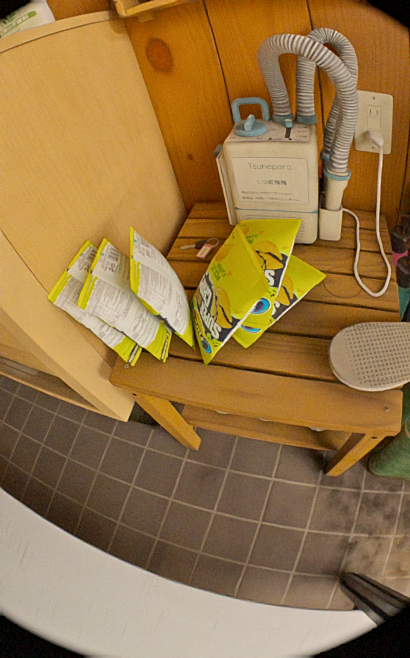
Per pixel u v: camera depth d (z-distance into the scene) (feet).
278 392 1.268
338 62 0.802
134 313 1.305
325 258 1.638
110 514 2.328
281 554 1.863
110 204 1.524
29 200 1.041
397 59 0.953
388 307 1.368
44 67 0.878
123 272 1.308
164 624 1.142
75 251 1.345
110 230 1.562
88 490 2.497
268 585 1.717
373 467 1.931
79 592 1.314
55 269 1.244
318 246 1.729
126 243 1.714
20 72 0.785
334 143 1.189
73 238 1.318
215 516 2.179
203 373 1.402
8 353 2.157
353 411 1.133
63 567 1.436
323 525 1.924
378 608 0.831
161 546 2.088
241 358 1.404
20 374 2.231
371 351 1.128
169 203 2.113
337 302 1.465
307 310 1.470
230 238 1.276
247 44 1.208
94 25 1.011
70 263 1.319
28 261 1.096
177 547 2.064
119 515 2.313
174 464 2.524
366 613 0.871
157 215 1.987
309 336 1.409
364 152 1.526
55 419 3.025
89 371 1.536
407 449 1.366
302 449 2.354
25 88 0.842
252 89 1.446
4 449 2.904
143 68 1.469
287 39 0.801
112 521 2.284
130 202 1.686
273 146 1.268
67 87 1.038
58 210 1.199
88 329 1.364
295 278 1.428
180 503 2.305
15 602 1.233
